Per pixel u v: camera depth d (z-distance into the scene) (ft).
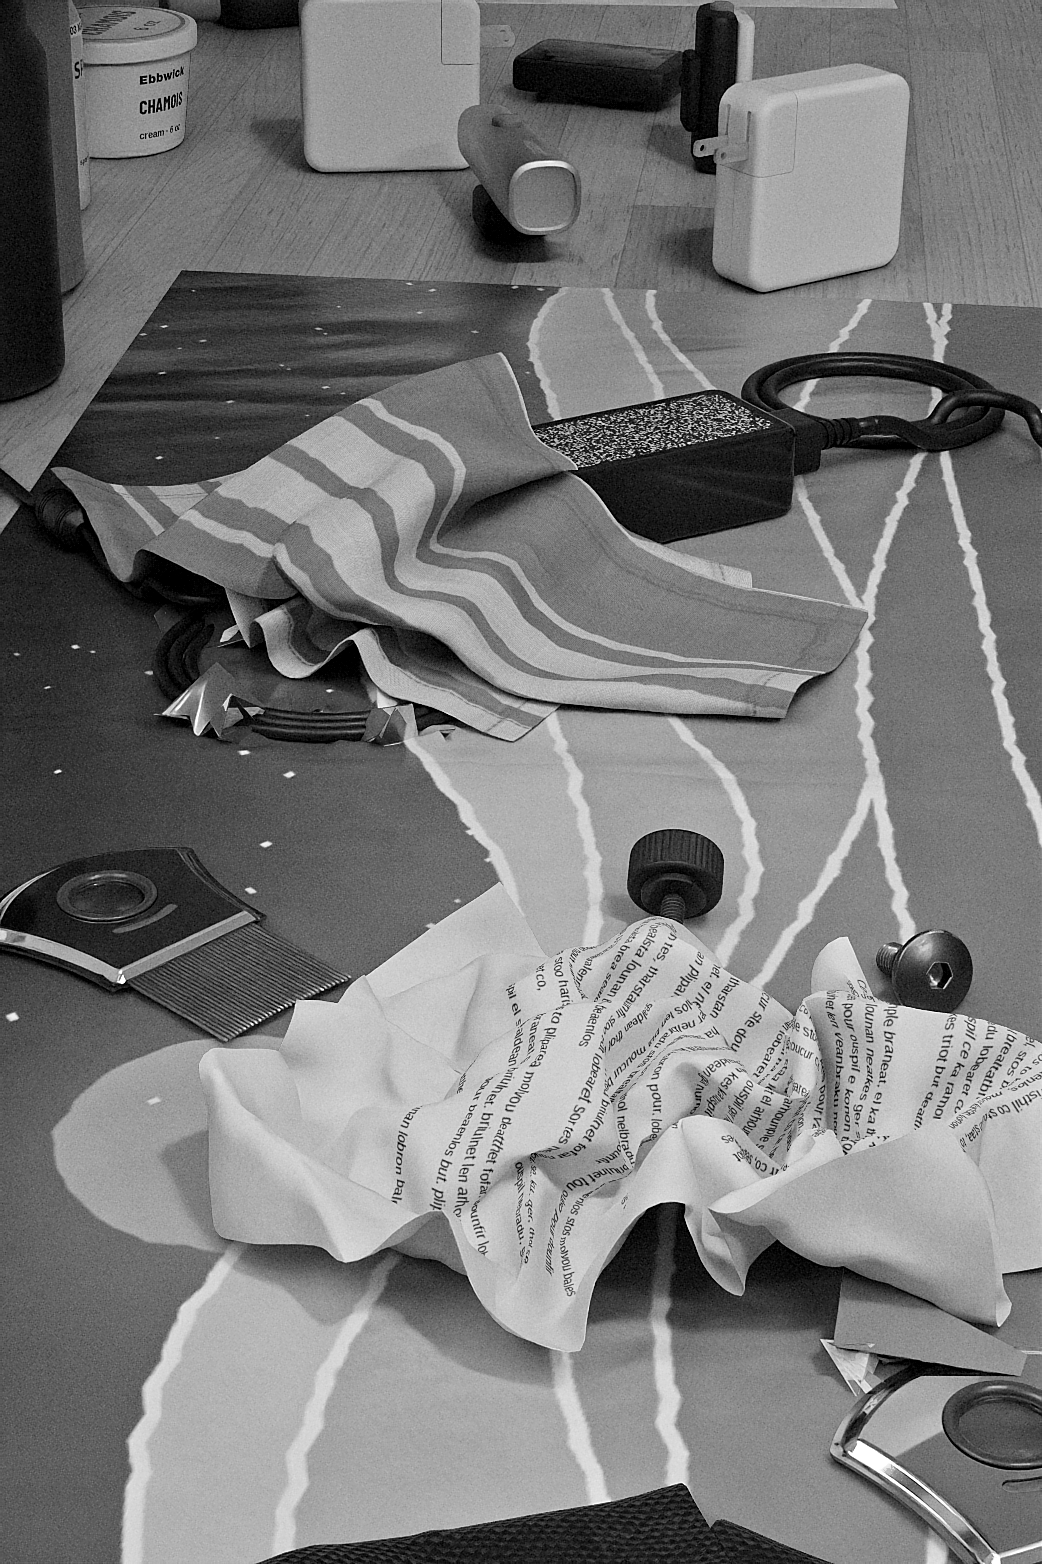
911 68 4.890
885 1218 1.789
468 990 2.132
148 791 2.488
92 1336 1.826
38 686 2.676
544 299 3.728
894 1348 1.787
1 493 3.111
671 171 4.293
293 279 3.789
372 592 2.639
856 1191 1.781
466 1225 1.909
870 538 3.019
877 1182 1.780
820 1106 1.988
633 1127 1.949
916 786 2.498
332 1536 1.665
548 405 3.372
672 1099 1.947
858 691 2.689
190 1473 1.714
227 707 2.547
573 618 2.770
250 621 2.680
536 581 2.761
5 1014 2.165
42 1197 1.958
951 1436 1.723
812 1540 1.670
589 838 2.426
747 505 3.032
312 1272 1.889
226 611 2.776
